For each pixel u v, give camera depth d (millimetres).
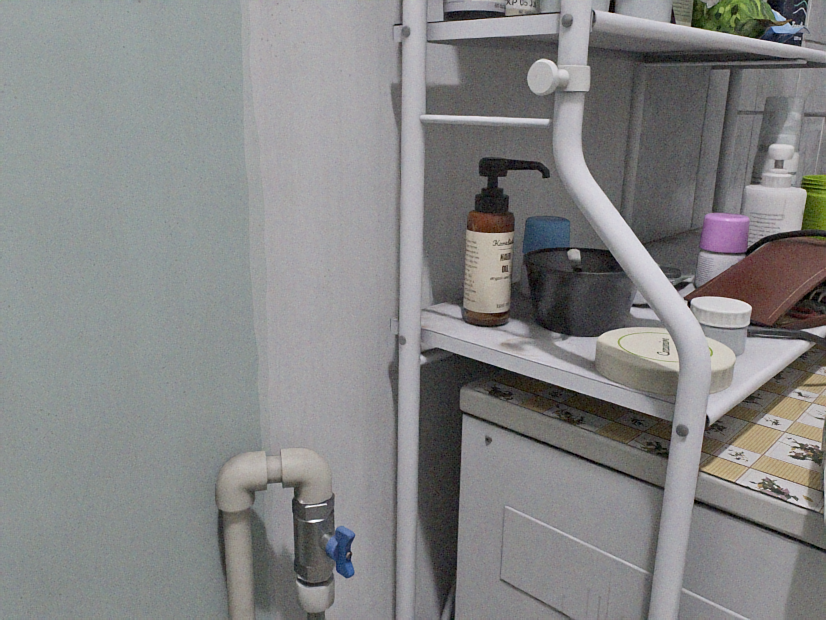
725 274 704
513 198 784
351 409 667
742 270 691
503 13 556
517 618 644
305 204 580
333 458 663
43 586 484
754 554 482
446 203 705
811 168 1518
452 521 825
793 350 588
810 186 862
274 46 530
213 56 496
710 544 503
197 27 483
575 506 576
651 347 532
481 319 630
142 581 540
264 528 617
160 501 537
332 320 627
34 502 468
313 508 561
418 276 607
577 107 473
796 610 470
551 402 602
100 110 448
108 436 496
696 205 1121
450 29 548
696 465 466
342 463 673
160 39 466
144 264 490
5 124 411
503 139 750
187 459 547
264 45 523
